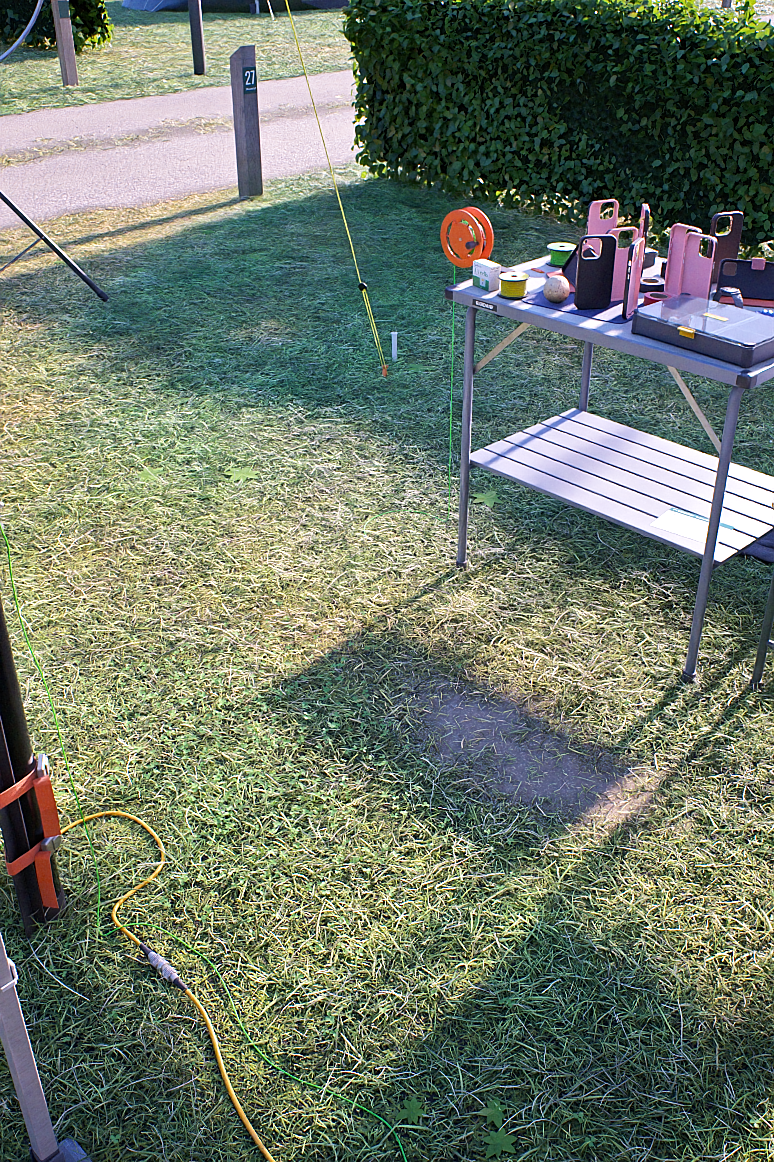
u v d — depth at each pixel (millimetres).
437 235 5643
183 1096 1639
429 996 1768
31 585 2818
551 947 1849
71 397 3858
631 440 2850
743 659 2548
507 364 4117
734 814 2134
